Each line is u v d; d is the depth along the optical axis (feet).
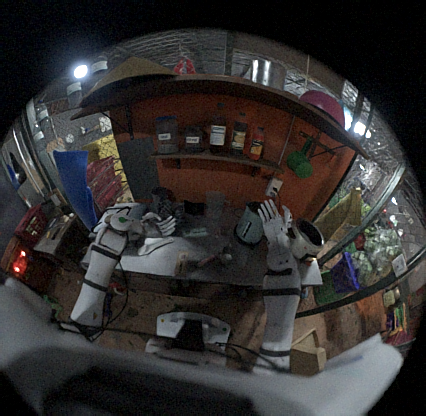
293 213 2.811
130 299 4.122
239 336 3.629
